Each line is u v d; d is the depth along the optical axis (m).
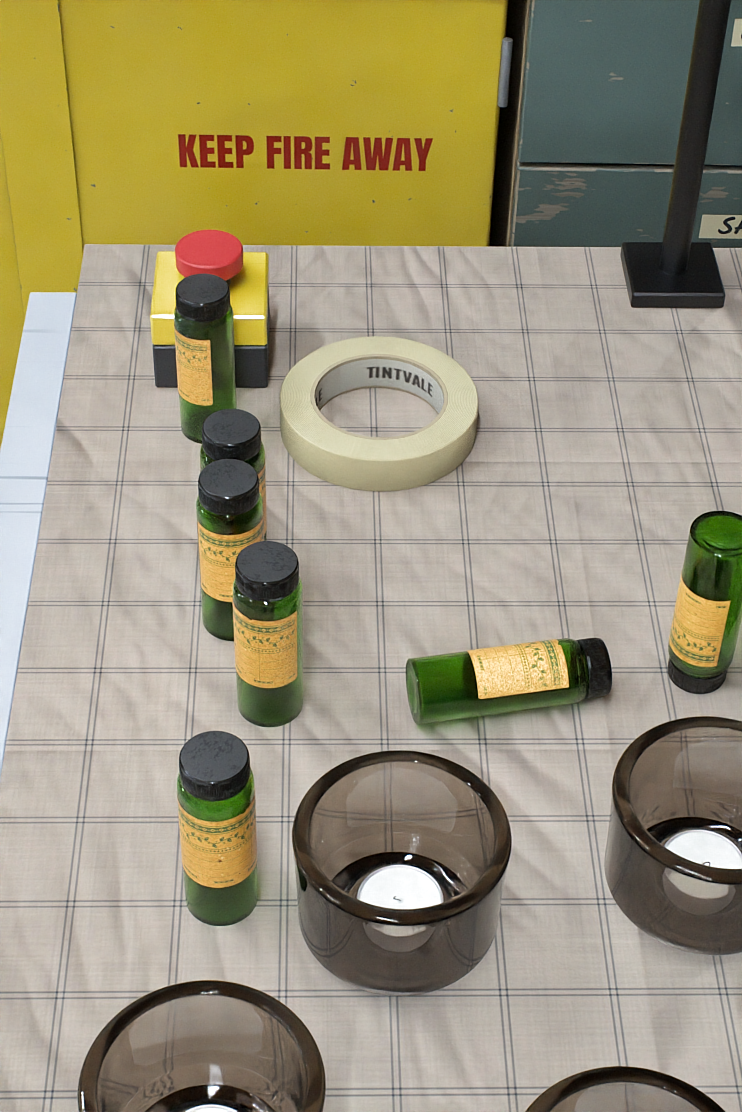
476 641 0.991
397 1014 0.825
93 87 1.571
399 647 0.987
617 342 1.184
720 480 1.090
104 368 1.154
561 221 1.636
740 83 1.545
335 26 1.535
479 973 0.842
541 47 1.522
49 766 0.923
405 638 0.992
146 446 1.101
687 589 0.924
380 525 1.056
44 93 1.571
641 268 1.223
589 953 0.851
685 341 1.186
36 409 1.128
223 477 0.931
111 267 1.231
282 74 1.564
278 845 0.891
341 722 0.948
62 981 0.834
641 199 1.621
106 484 1.076
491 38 1.543
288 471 1.087
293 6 1.522
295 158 1.618
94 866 0.880
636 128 1.573
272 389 1.142
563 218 1.634
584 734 0.946
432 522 1.058
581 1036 0.819
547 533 1.054
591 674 0.940
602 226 1.640
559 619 1.005
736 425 1.127
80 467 1.086
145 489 1.073
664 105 1.559
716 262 1.231
